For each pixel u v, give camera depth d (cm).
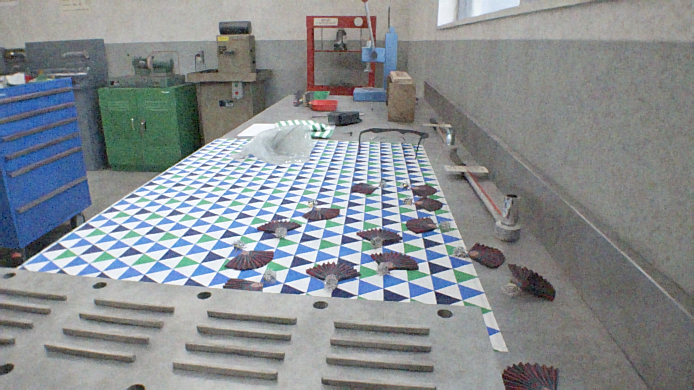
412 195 86.6
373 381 26.9
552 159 69.5
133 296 36.5
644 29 44.4
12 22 424.6
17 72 399.6
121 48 425.8
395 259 60.1
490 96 109.1
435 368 28.8
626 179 48.0
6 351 29.2
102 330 31.1
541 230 66.2
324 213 76.4
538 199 67.9
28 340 30.5
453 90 162.1
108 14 415.2
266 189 89.4
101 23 418.7
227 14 407.1
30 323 31.7
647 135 44.1
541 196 66.7
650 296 38.5
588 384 38.4
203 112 391.3
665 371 35.5
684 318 33.6
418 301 51.4
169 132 398.2
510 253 63.3
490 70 109.5
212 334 32.0
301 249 64.0
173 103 388.7
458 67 153.0
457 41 155.8
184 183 92.8
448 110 155.6
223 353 30.0
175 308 35.0
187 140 417.6
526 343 44.1
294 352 30.3
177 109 392.6
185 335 31.8
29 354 29.1
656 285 37.7
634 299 41.0
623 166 48.7
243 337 31.7
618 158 49.8
